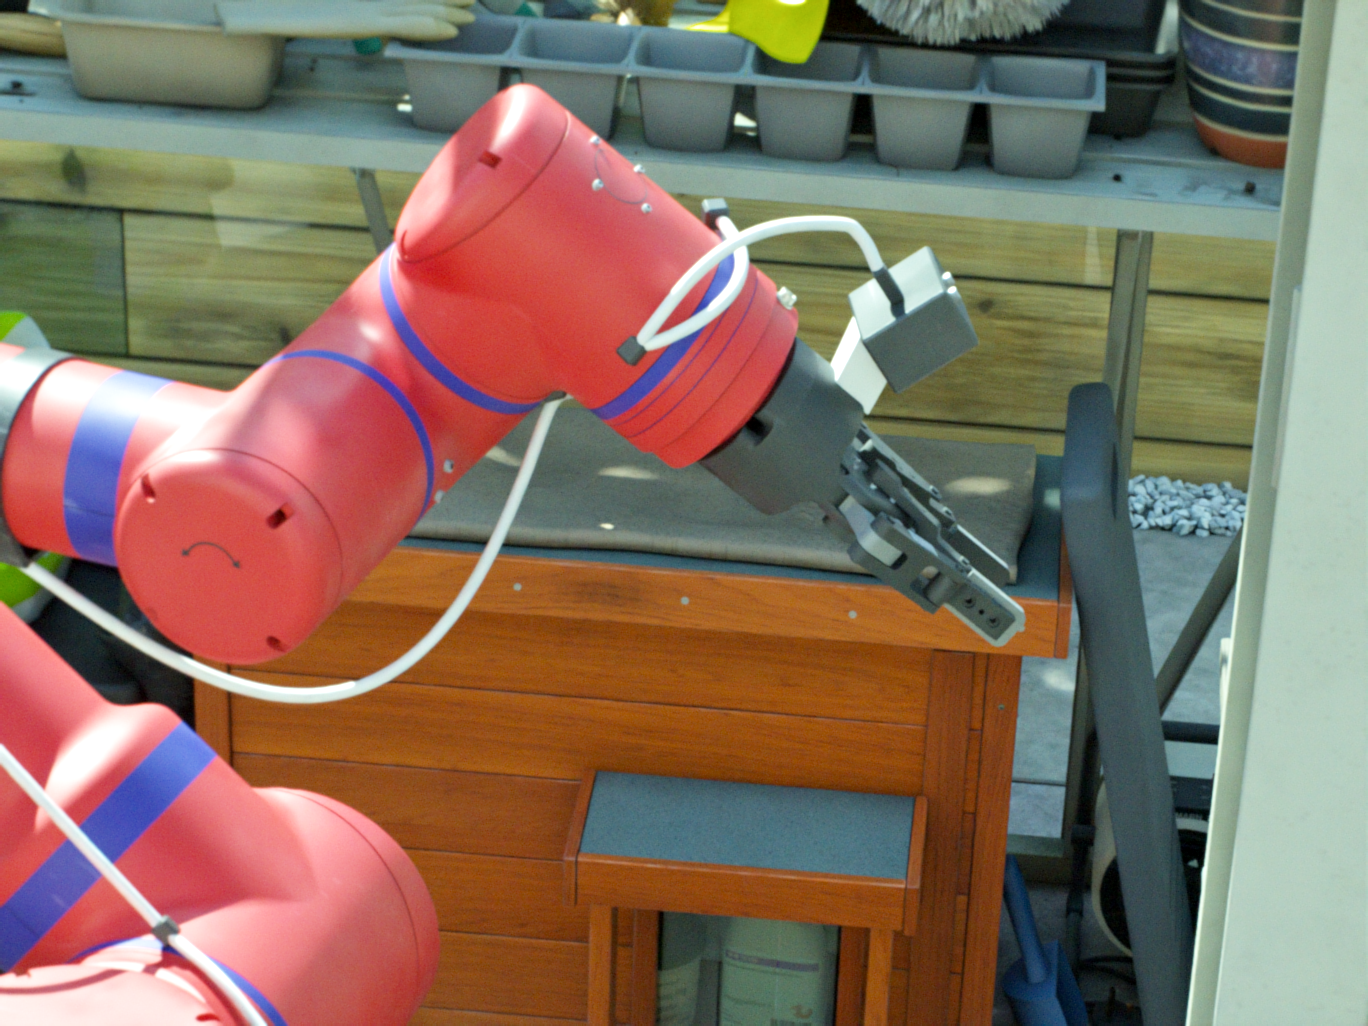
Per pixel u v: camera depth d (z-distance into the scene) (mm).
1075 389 3400
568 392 1738
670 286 1699
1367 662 1397
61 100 3167
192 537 1617
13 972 1947
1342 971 1461
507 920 3482
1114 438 3383
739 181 3135
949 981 3483
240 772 3421
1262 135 3178
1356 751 1415
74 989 1838
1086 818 3845
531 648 3343
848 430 1754
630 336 1697
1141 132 3244
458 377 1718
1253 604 1487
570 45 3197
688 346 1705
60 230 4763
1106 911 3789
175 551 1623
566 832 3433
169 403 1662
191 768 1948
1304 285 1335
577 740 3386
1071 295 4730
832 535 3326
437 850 3452
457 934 3493
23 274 4794
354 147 3139
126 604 3413
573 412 3590
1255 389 4777
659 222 1704
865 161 3161
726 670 3343
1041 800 4155
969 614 1791
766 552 3281
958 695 3335
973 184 3132
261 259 4767
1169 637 4507
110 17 3118
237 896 1926
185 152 3149
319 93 3225
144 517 1620
